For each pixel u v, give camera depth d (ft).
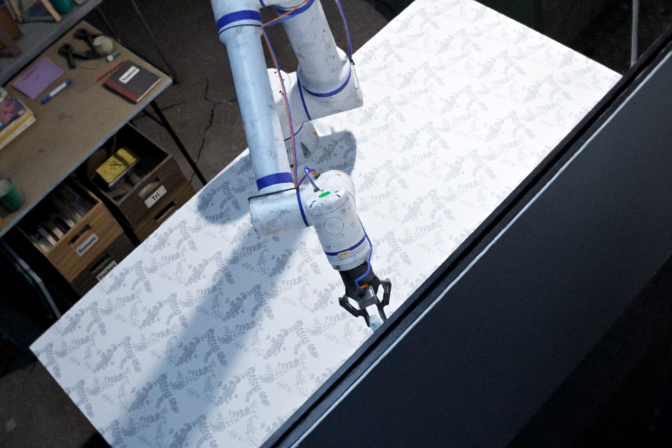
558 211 5.433
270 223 6.765
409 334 4.828
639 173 6.156
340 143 9.447
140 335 8.646
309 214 6.410
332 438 4.831
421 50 9.953
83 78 10.926
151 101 10.730
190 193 12.183
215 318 8.569
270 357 8.203
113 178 12.044
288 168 6.898
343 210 6.348
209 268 8.914
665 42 5.566
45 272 12.418
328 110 8.883
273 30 14.164
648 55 5.508
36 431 10.998
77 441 10.795
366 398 4.868
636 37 8.302
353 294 6.703
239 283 8.735
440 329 5.085
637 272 7.398
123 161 12.178
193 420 8.008
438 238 8.526
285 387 7.999
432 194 8.826
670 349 9.811
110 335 8.723
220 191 9.441
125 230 12.312
